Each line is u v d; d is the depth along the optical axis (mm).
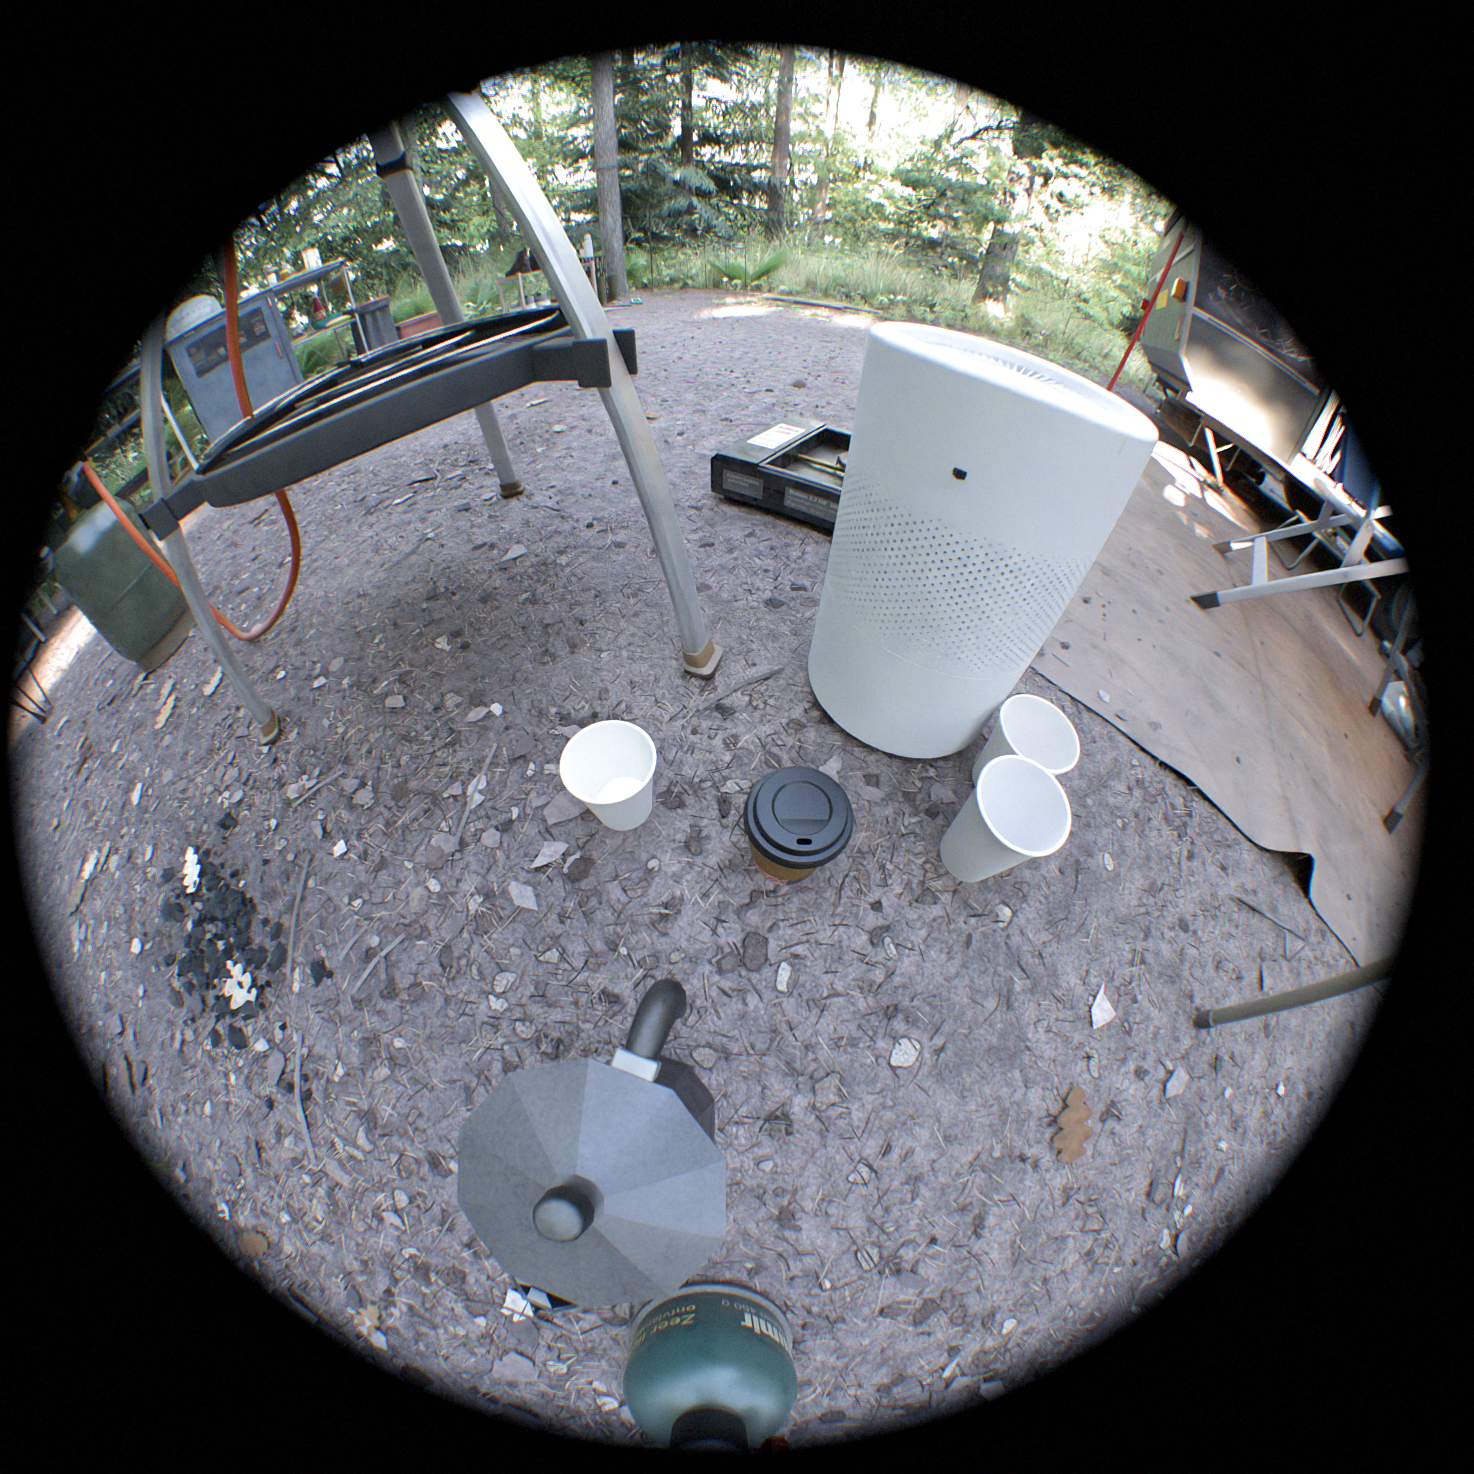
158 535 239
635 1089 163
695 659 517
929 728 420
